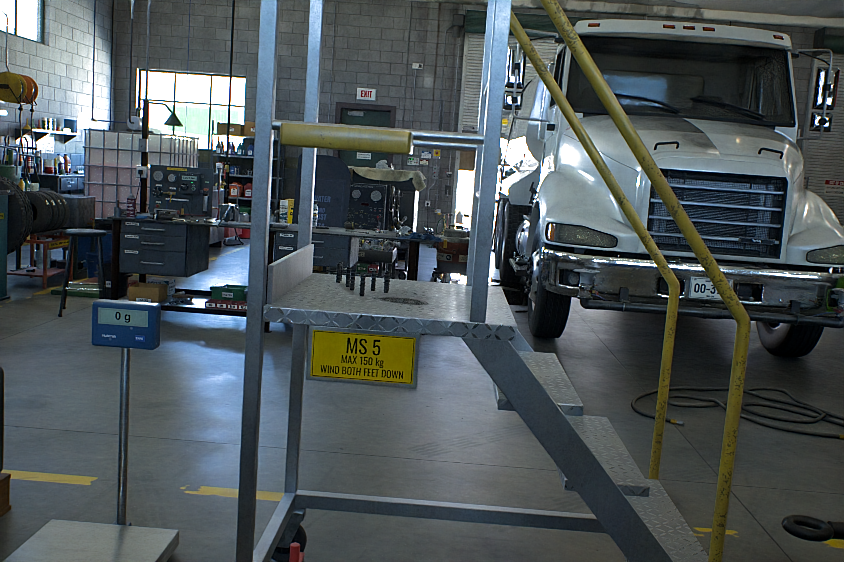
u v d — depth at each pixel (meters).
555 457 2.195
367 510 2.940
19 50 12.272
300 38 15.527
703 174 6.426
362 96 15.546
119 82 15.753
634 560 2.222
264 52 2.088
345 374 2.183
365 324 2.166
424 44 15.457
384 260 8.277
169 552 2.881
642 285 6.316
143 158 7.326
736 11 14.986
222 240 12.846
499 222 12.825
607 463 2.391
